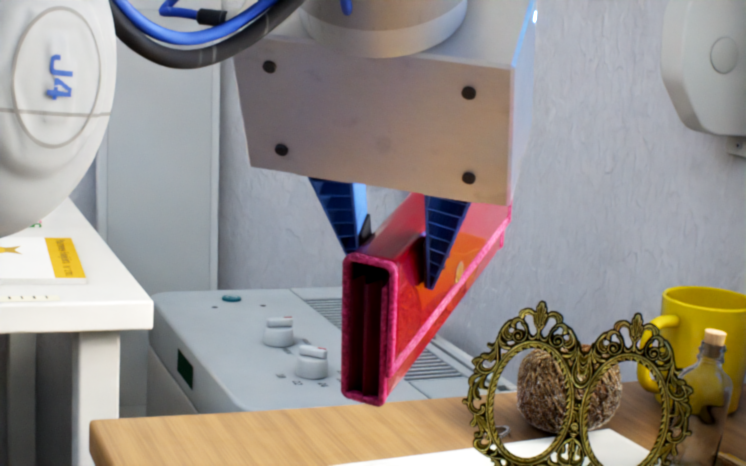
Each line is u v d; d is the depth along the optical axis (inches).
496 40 19.01
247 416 34.89
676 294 37.95
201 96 62.45
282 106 20.73
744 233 41.62
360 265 23.56
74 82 9.85
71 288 38.98
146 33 14.96
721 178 42.90
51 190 10.15
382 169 20.99
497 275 59.50
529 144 56.50
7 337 61.04
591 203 51.40
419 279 23.92
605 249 50.34
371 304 23.27
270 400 40.98
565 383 30.14
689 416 29.09
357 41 18.81
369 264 22.71
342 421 34.86
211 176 62.92
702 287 38.14
